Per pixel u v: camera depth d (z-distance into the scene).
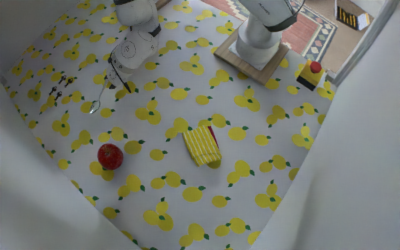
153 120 0.689
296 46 1.938
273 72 0.754
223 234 0.568
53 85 0.731
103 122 0.681
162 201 0.598
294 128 0.691
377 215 0.175
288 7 0.454
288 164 0.646
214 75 0.756
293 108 0.718
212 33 0.829
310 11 2.163
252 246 0.544
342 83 0.708
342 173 0.335
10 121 0.492
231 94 0.730
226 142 0.669
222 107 0.711
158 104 0.710
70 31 0.837
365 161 0.276
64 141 0.652
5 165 0.273
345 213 0.246
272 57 0.776
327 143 0.522
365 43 0.554
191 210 0.591
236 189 0.617
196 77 0.751
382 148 0.244
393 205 0.157
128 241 0.524
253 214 0.590
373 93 0.374
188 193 0.609
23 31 0.737
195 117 0.696
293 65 0.786
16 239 0.155
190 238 0.561
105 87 0.730
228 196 0.609
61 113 0.689
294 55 0.804
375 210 0.184
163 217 0.581
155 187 0.612
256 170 0.638
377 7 2.126
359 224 0.198
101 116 0.689
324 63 1.886
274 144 0.669
